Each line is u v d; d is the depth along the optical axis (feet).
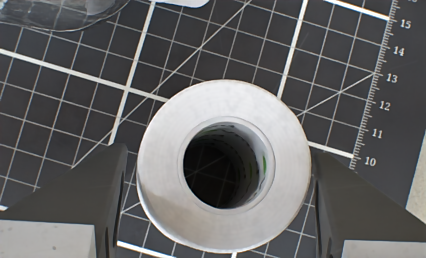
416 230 0.663
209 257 0.982
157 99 0.994
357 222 0.673
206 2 0.953
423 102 1.018
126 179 0.983
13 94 0.982
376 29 1.022
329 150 1.004
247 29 1.010
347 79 1.013
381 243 0.598
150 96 0.994
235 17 1.010
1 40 0.987
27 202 0.683
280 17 1.014
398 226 0.668
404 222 0.675
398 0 1.028
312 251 0.991
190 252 0.981
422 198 1.017
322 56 1.014
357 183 0.742
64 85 0.987
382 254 0.589
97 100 0.989
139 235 0.978
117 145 0.802
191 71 1.000
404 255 0.589
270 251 0.988
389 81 1.017
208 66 1.002
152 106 0.993
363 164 1.005
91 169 0.749
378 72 1.017
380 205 0.703
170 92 0.996
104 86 0.991
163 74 0.997
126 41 0.998
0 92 0.981
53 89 0.986
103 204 0.686
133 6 1.002
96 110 0.987
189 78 0.999
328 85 1.011
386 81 1.017
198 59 1.002
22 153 0.976
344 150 1.005
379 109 1.013
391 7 1.026
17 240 0.585
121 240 0.976
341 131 1.007
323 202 0.718
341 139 1.006
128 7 1.001
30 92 0.984
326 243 0.687
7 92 0.982
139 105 0.992
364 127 1.010
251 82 1.004
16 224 0.597
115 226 0.748
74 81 0.989
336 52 1.015
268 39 1.011
